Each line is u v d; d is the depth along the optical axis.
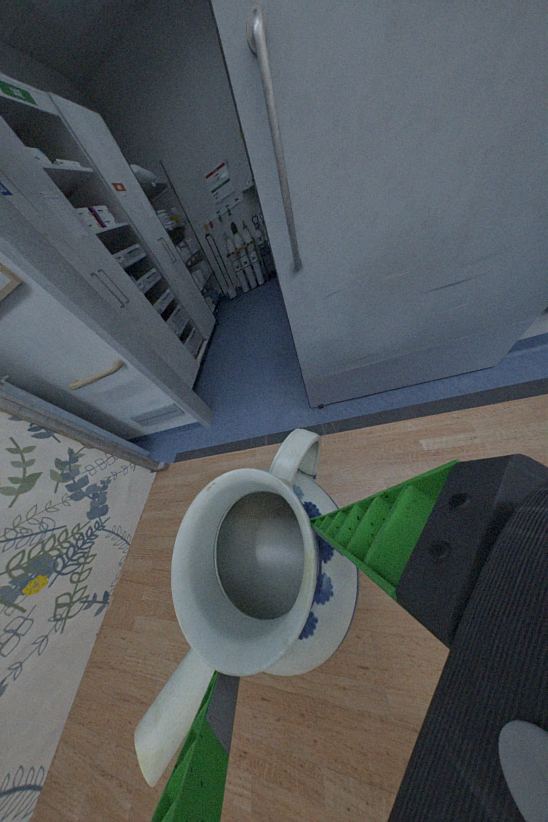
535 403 0.255
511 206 0.540
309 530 0.107
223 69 2.013
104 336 0.960
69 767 0.227
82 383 1.141
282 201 0.538
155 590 0.308
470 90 0.404
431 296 0.736
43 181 1.078
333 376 1.087
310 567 0.098
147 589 0.314
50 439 0.302
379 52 0.374
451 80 0.396
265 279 3.589
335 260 0.647
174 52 1.947
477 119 0.431
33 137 1.346
